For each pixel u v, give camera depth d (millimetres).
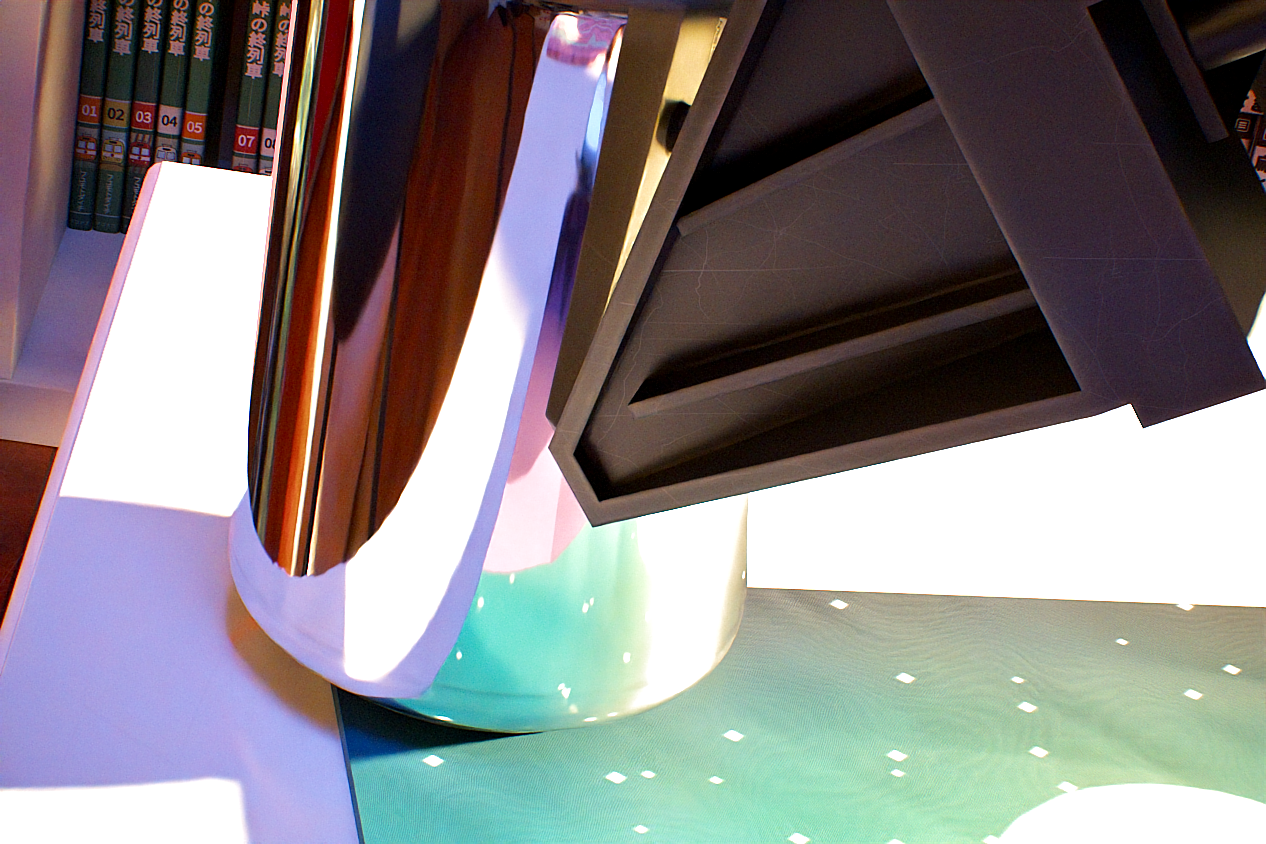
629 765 443
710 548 435
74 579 465
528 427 414
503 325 407
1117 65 346
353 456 422
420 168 402
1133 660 483
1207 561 515
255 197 568
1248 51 350
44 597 460
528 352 409
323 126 411
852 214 387
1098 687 476
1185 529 522
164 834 421
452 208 402
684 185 377
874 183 384
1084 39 345
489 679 430
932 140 380
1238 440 549
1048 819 447
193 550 475
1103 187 352
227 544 478
